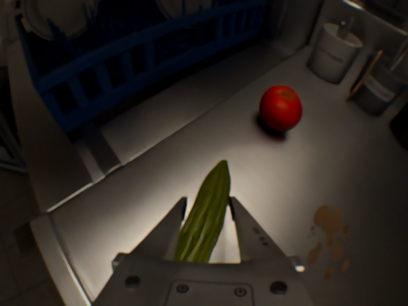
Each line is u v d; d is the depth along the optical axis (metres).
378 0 0.194
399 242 0.127
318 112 0.266
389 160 0.194
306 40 0.382
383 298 0.100
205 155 0.246
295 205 0.193
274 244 0.094
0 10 1.426
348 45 0.232
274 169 0.223
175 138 0.265
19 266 0.906
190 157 0.246
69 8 0.433
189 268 0.069
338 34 0.236
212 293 0.054
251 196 0.208
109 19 0.345
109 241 0.196
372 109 0.239
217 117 0.279
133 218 0.209
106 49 0.237
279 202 0.198
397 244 0.127
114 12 0.551
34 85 0.210
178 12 0.395
